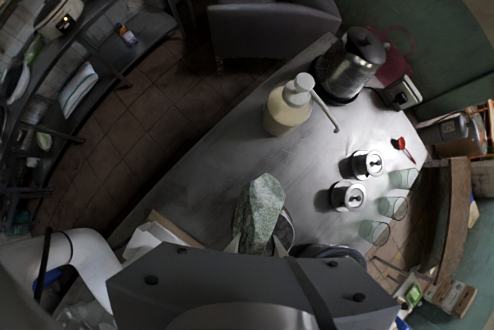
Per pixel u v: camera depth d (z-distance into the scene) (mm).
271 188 236
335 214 502
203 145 514
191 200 506
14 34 403
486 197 1054
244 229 217
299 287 74
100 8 623
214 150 514
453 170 920
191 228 502
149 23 1224
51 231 171
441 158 1359
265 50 1032
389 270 1310
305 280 69
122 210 1356
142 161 1377
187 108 1399
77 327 467
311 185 507
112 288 58
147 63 1427
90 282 208
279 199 231
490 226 776
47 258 125
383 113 520
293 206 504
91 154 1383
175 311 55
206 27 1446
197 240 495
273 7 687
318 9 699
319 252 377
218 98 1402
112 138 1390
